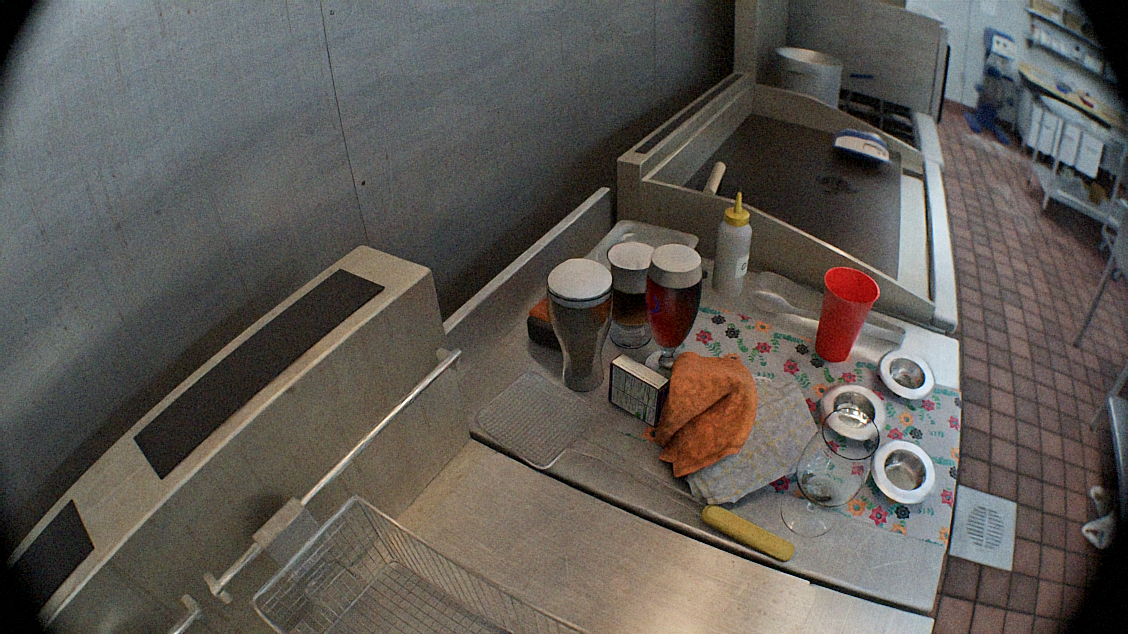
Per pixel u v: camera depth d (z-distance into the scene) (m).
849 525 0.601
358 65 0.661
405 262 0.589
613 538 0.612
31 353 0.360
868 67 1.975
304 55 0.581
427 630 0.511
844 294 0.827
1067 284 2.361
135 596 0.315
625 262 0.813
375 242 0.798
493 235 1.058
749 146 1.501
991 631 1.039
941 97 2.077
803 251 0.984
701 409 0.673
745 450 0.640
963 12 4.248
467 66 0.843
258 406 0.428
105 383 0.459
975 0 4.049
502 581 0.573
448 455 0.708
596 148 1.307
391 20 0.676
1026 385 1.810
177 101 0.456
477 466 0.705
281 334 0.501
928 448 0.671
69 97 0.333
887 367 0.779
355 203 0.743
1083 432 1.519
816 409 0.760
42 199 0.340
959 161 3.791
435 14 0.741
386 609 0.528
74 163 0.365
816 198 1.245
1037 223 2.967
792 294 0.980
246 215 0.591
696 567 0.571
